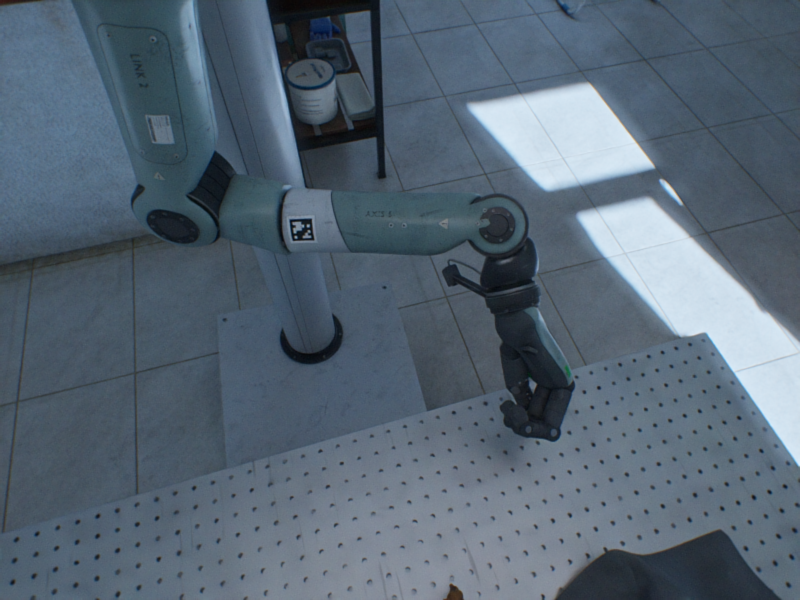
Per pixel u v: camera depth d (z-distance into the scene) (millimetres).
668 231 1917
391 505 715
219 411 1539
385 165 2096
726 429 774
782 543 691
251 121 715
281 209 621
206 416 1530
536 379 661
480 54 2505
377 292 1406
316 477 734
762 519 707
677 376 820
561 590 668
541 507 714
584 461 748
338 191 630
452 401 1559
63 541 688
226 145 750
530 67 2452
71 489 1418
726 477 737
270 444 1183
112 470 1446
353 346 1318
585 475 737
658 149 2154
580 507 714
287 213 614
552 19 2672
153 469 1448
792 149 2157
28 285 1776
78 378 1593
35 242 1788
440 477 735
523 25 2642
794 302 1753
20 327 1688
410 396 1247
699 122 2246
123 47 424
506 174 2072
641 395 802
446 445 759
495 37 2583
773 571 673
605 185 2042
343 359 1298
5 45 1282
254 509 720
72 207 1716
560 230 1918
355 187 2030
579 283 1791
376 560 678
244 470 739
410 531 697
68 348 1648
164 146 513
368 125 1868
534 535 695
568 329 1693
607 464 746
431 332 1685
